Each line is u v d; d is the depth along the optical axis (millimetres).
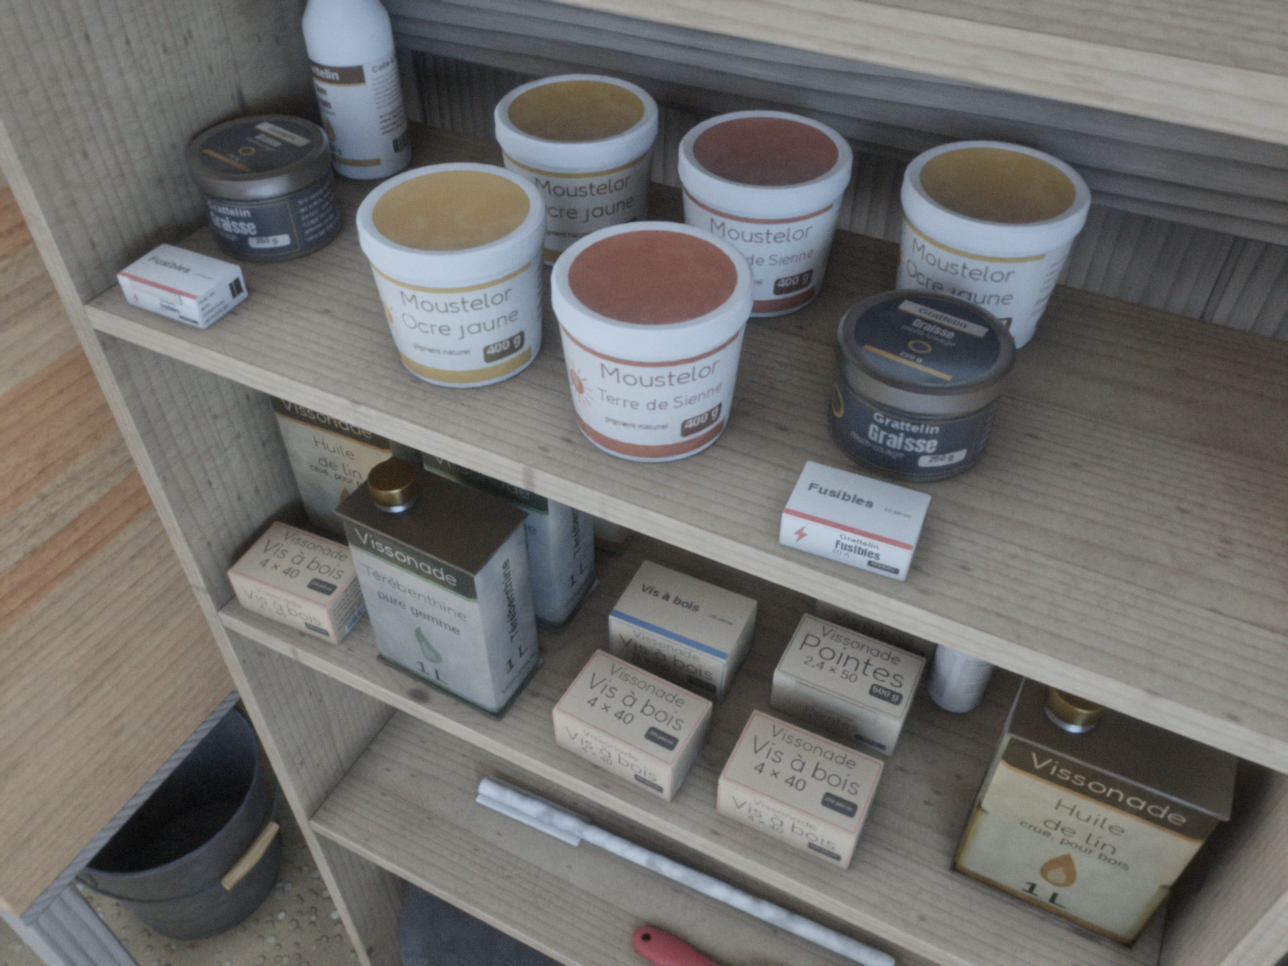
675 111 792
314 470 876
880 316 556
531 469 565
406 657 815
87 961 1044
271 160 677
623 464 566
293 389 620
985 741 791
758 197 592
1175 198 630
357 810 1126
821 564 516
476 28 781
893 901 706
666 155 819
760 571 530
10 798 891
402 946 1246
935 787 765
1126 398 603
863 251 711
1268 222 615
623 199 666
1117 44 313
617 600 888
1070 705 590
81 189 645
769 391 608
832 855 715
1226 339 641
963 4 335
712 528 533
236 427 833
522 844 1098
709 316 507
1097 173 642
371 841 1101
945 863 724
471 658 762
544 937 1031
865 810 703
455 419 592
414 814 1123
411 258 544
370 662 844
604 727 749
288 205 681
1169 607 496
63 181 633
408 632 787
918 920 697
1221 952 563
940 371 523
